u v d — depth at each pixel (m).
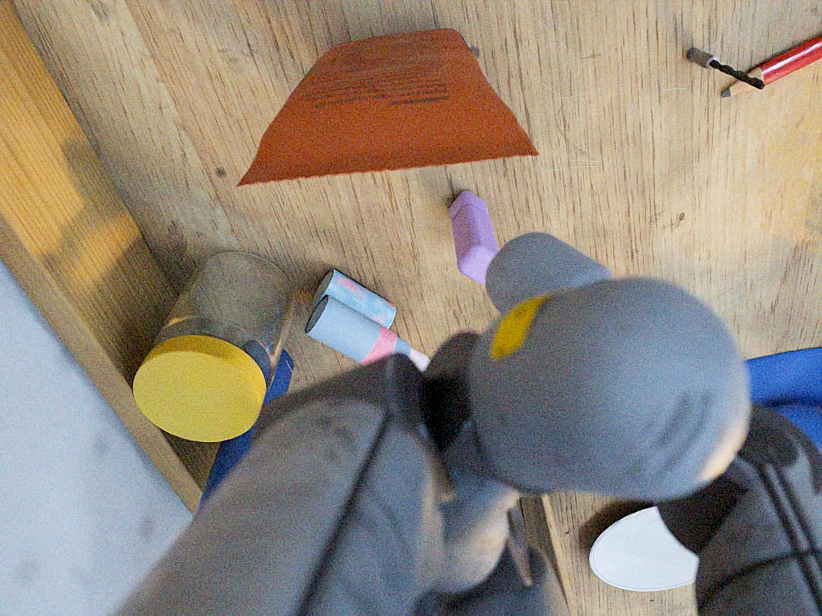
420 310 0.406
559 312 0.051
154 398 0.306
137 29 0.300
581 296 0.051
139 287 0.351
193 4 0.295
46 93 0.304
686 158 0.348
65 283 0.290
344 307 0.349
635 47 0.312
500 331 0.058
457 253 0.306
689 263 0.390
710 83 0.324
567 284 0.106
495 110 0.155
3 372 0.278
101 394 0.342
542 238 0.116
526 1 0.298
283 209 0.360
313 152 0.155
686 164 0.350
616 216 0.369
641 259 0.387
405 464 0.052
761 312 0.415
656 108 0.331
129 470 0.353
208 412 0.312
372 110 0.159
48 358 0.307
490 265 0.119
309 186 0.352
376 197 0.357
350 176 0.349
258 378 0.309
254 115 0.327
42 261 0.277
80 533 0.304
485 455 0.060
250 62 0.311
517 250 0.115
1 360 0.278
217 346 0.297
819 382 0.450
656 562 0.576
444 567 0.071
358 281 0.391
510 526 0.084
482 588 0.081
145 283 0.358
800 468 0.074
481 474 0.065
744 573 0.065
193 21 0.299
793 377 0.446
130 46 0.305
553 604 0.084
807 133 0.341
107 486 0.331
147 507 0.362
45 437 0.295
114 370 0.314
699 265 0.391
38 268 0.277
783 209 0.369
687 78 0.322
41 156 0.291
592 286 0.052
